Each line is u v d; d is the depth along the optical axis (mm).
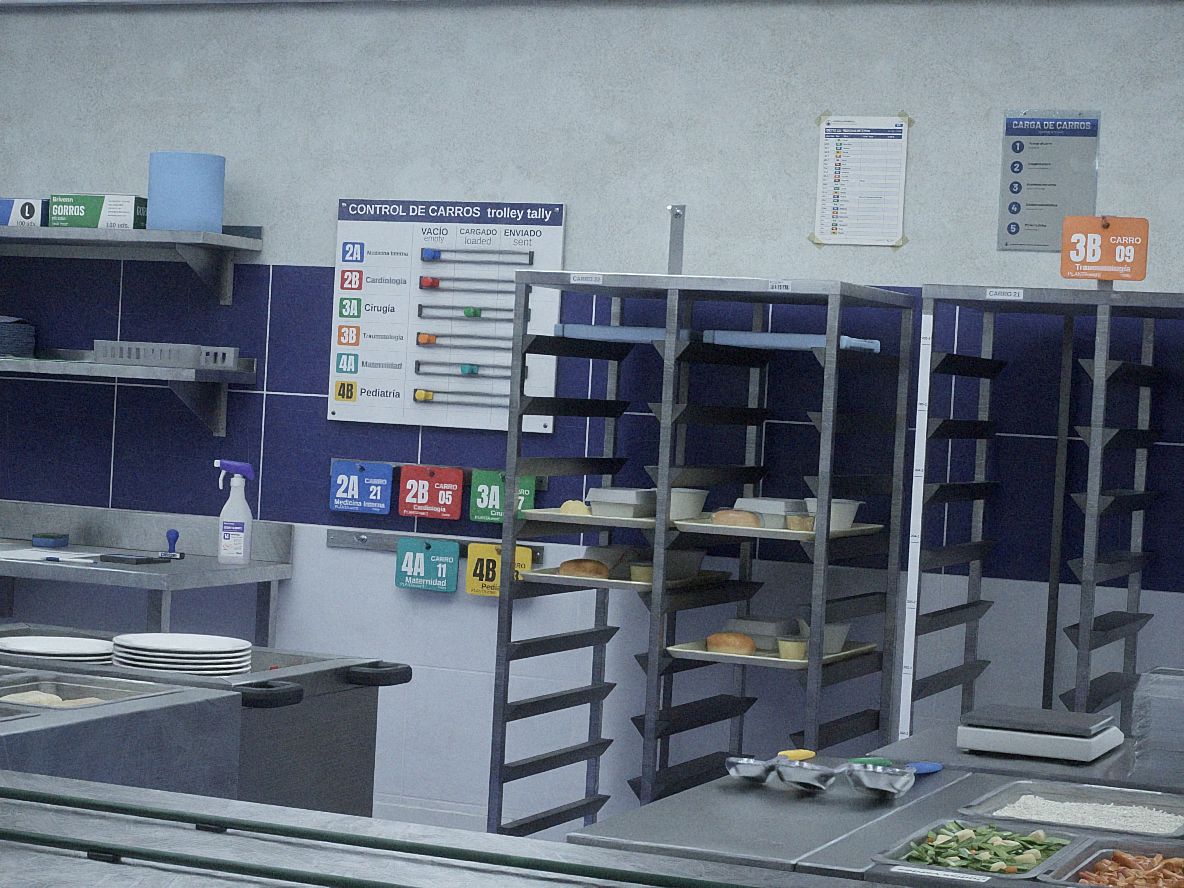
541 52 6175
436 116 6285
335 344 6370
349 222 6355
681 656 5380
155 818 2651
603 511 5778
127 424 6630
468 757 6247
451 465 6267
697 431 6017
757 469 5800
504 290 6182
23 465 6755
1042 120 5695
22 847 2477
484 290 6203
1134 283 5619
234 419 6505
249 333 6488
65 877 2344
